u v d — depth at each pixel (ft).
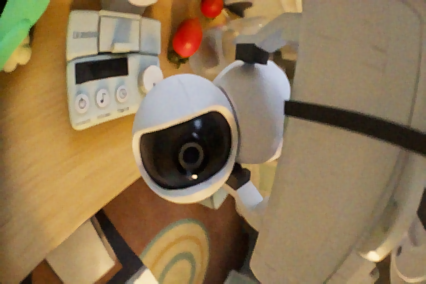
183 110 0.226
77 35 0.244
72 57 0.255
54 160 0.321
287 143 0.229
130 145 0.698
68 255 0.895
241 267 10.378
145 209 2.978
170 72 0.874
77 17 0.219
